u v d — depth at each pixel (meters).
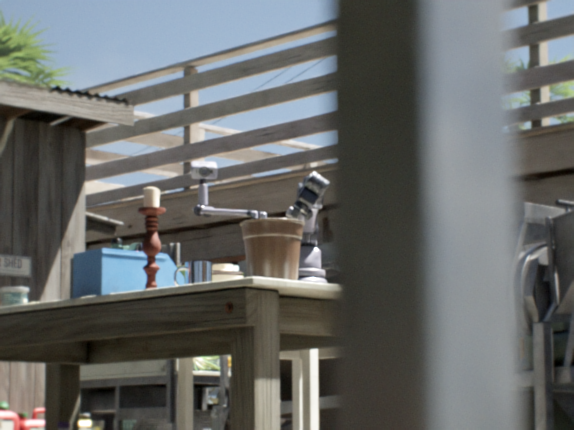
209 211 5.656
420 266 0.332
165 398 8.686
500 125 0.351
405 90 0.339
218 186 12.352
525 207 6.342
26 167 10.290
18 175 10.241
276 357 3.854
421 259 0.332
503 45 0.355
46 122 10.883
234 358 3.852
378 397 0.337
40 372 10.205
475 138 0.344
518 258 6.259
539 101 10.258
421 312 0.331
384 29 0.345
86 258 4.323
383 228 0.340
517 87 10.350
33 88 10.012
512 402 0.344
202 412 8.375
